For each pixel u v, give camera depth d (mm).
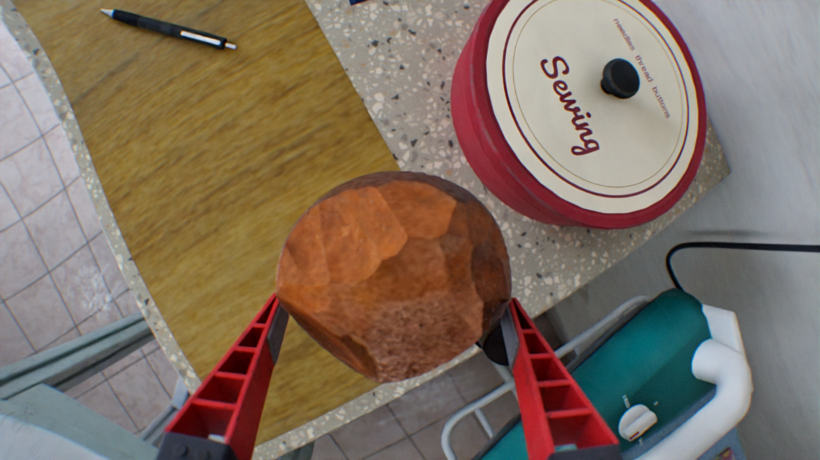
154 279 292
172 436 105
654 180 260
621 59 232
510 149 248
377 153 308
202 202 295
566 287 328
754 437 483
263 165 299
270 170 300
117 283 1102
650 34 257
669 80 260
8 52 1031
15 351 1062
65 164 1066
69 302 1081
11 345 1060
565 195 253
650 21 257
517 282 323
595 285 838
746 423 488
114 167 284
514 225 321
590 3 251
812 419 376
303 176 303
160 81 286
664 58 259
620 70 231
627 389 310
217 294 298
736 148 329
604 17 253
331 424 311
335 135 304
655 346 320
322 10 300
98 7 276
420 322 146
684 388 316
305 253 151
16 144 1042
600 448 109
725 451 381
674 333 319
